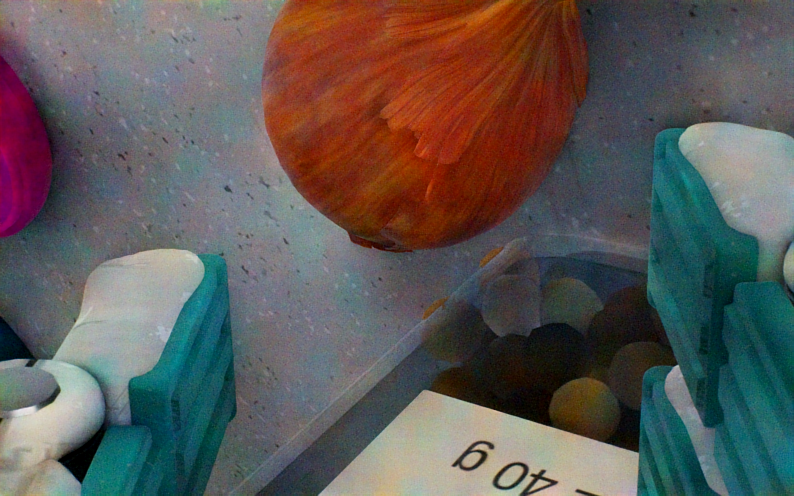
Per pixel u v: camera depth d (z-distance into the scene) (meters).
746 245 0.139
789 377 0.120
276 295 0.372
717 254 0.139
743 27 0.253
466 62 0.235
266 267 0.368
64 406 0.142
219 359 0.165
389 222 0.252
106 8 0.349
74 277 0.423
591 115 0.283
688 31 0.260
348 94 0.243
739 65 0.258
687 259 0.147
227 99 0.342
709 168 0.151
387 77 0.240
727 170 0.150
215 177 0.360
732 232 0.141
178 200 0.374
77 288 0.425
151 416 0.148
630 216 0.291
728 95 0.263
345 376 0.374
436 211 0.250
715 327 0.142
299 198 0.346
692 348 0.149
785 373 0.120
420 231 0.254
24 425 0.139
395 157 0.244
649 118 0.275
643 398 0.172
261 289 0.374
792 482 0.115
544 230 0.306
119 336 0.152
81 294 0.426
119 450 0.137
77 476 0.142
